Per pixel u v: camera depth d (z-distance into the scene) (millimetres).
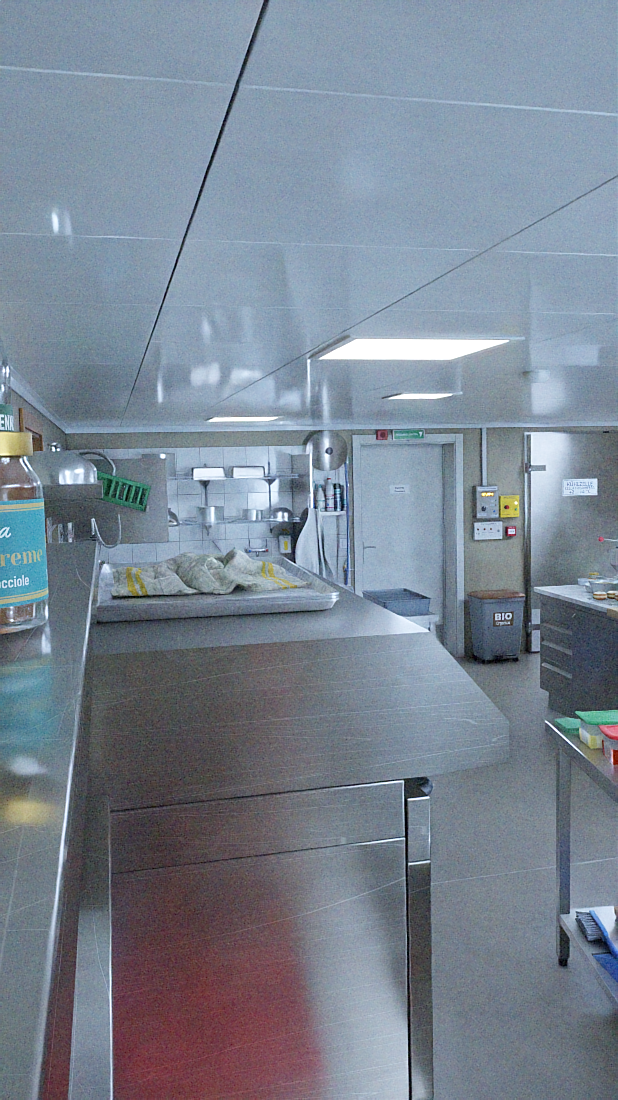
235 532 7666
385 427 7903
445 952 3311
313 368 3107
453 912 3602
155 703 1151
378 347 2535
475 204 1148
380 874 1247
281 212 1164
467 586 8226
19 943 167
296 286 1655
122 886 1162
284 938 1221
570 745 2924
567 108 838
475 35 689
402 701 1232
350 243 1338
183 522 7187
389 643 1220
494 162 986
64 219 1174
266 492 7700
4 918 176
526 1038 2810
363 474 8166
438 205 1148
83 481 2570
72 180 1015
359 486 7882
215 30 672
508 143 928
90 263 1430
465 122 867
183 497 7535
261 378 3449
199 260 1427
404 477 8262
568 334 2389
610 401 5388
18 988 153
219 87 774
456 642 8245
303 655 1193
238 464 7622
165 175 1005
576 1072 2650
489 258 1459
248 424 7411
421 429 7945
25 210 1129
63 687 361
